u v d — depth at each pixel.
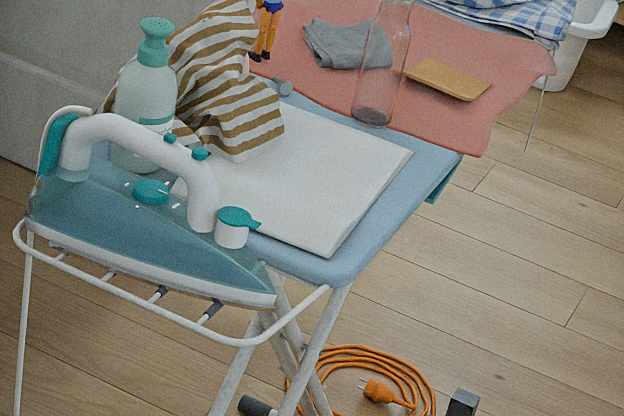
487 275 3.379
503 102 2.071
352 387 2.953
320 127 1.903
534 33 2.251
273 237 1.684
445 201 3.614
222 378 2.899
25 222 1.605
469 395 2.922
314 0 2.231
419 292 3.272
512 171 3.800
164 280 1.581
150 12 3.063
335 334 3.087
